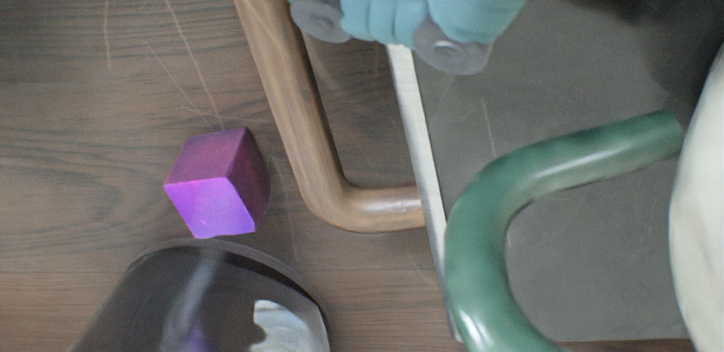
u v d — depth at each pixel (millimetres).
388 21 145
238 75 281
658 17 190
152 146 310
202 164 285
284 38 219
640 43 195
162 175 320
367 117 285
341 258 337
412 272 336
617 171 173
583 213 236
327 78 276
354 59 269
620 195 229
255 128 296
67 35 280
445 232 157
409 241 324
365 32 149
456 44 142
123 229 346
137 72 287
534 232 244
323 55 270
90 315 395
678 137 174
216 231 295
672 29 191
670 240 176
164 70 284
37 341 422
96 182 329
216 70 281
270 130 296
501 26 136
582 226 239
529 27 198
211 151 290
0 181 338
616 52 198
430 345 368
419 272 335
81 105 301
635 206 231
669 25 191
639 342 345
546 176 166
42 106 305
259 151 303
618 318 265
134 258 358
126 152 314
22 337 422
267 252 341
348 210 260
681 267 168
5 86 301
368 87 276
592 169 169
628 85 204
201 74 283
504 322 137
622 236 240
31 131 315
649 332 268
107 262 364
